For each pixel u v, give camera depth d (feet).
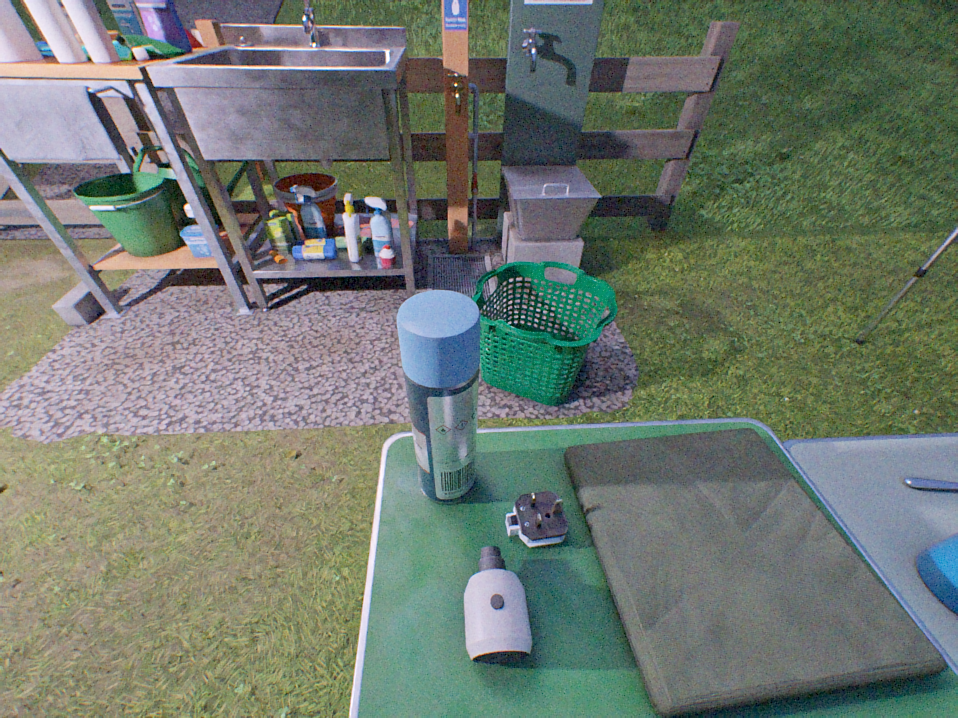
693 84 6.097
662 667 1.018
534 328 5.244
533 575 1.259
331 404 4.451
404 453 1.588
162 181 5.156
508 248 6.304
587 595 1.220
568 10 5.080
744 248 7.285
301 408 4.405
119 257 5.394
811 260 6.964
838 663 1.031
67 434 4.129
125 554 3.247
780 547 1.242
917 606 1.331
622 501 1.347
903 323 5.646
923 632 1.088
